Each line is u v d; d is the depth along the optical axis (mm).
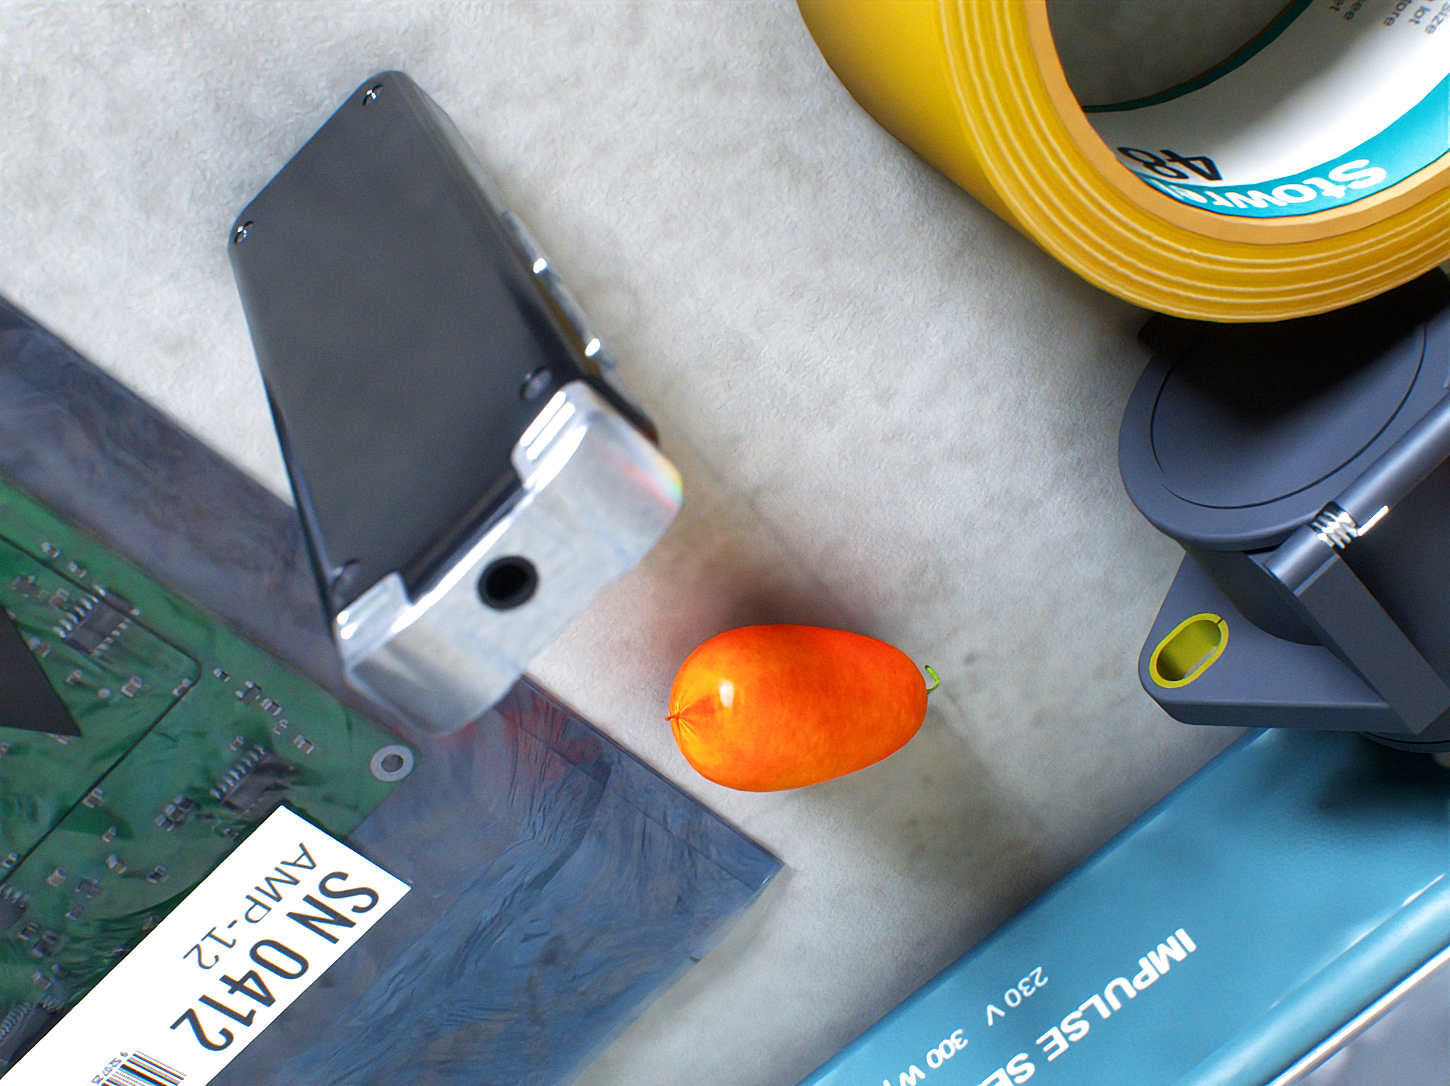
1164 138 236
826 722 256
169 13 207
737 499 262
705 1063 314
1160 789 317
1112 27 245
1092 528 285
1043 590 288
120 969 249
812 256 247
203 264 221
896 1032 305
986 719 297
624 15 223
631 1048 307
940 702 292
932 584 280
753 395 254
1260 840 289
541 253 170
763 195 240
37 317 218
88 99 208
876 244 249
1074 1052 284
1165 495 241
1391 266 217
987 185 197
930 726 294
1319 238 212
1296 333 242
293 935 255
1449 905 265
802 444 261
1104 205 201
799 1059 321
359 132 205
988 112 191
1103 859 304
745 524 264
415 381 158
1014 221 201
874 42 205
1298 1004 268
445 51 218
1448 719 252
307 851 249
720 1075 317
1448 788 276
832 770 262
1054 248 201
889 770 295
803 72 234
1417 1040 271
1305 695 243
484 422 145
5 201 211
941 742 296
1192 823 298
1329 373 234
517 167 228
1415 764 282
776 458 260
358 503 152
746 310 248
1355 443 225
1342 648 225
